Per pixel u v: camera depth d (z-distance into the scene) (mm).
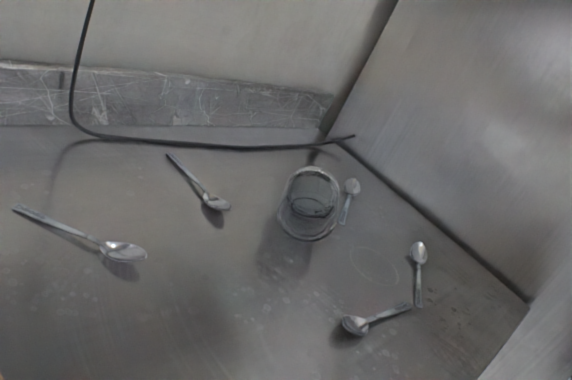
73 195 453
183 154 621
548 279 668
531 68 666
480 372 483
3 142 471
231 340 385
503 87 700
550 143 656
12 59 483
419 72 801
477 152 740
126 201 483
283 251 530
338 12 800
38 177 451
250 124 794
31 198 421
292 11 727
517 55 679
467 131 749
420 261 642
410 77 814
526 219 689
